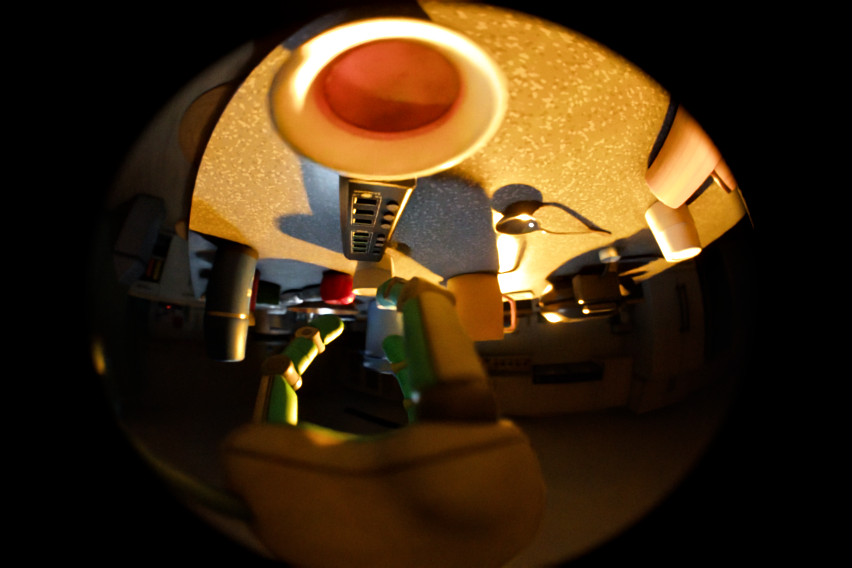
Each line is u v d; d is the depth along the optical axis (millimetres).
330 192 138
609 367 1432
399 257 302
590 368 1510
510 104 57
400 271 378
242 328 201
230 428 1143
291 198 136
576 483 590
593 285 302
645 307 1143
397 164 61
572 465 826
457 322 71
